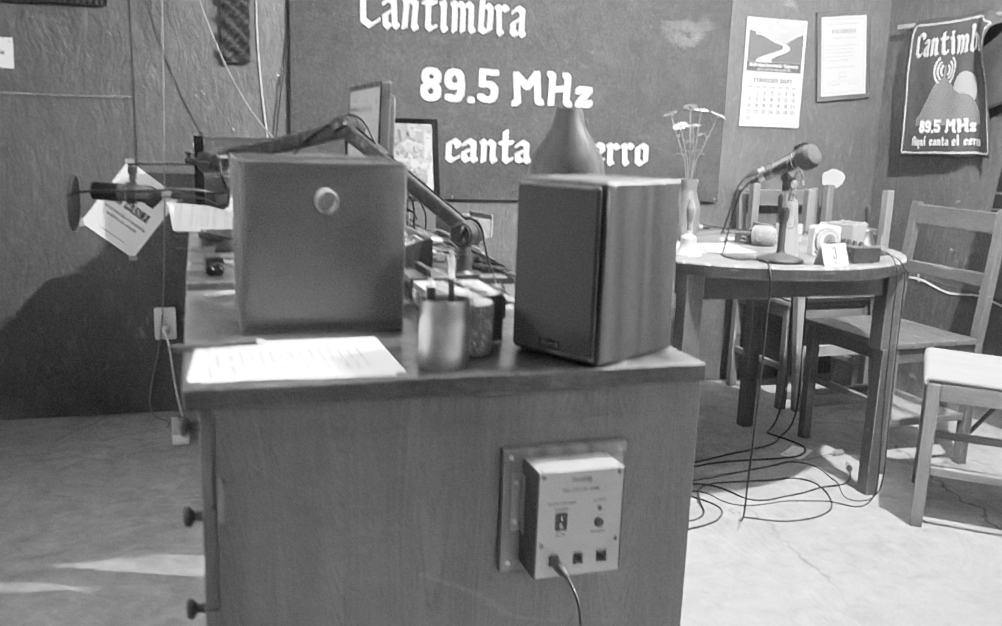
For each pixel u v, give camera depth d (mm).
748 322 3442
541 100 3642
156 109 3264
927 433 2574
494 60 3561
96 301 3333
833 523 2640
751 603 2172
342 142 3453
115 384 3410
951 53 3648
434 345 1289
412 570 1328
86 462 2938
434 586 1343
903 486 2939
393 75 3459
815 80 4018
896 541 2530
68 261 3278
